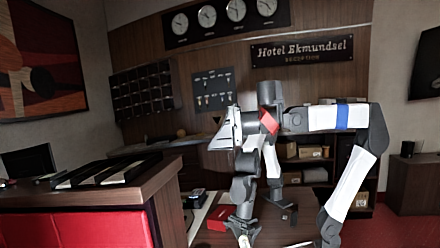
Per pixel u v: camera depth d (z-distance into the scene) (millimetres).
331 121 553
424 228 1944
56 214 716
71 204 629
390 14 1942
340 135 2123
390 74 2097
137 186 551
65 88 2078
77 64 2219
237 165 726
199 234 986
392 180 2314
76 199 616
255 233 770
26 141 1697
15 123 1608
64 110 2079
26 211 804
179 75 2672
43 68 1824
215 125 2772
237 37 2372
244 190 656
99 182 657
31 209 790
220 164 2468
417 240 1812
